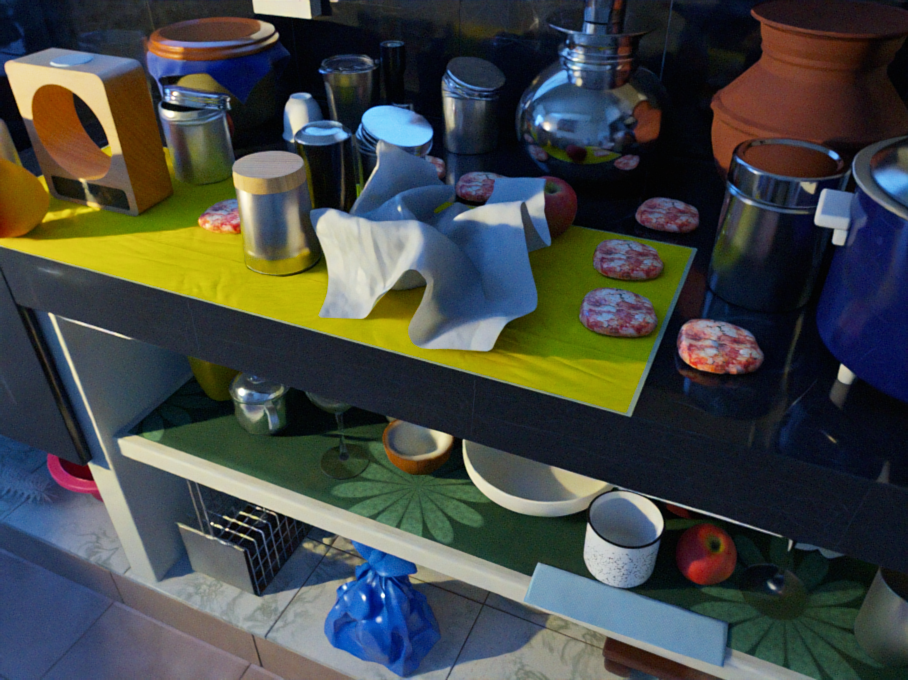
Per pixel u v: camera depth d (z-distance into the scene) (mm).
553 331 740
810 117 789
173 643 1327
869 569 920
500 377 681
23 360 1020
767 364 698
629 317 732
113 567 1325
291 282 817
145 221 936
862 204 599
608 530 953
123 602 1386
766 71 831
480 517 988
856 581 906
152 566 1276
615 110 897
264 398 1063
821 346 720
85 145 985
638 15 939
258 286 810
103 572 1345
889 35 741
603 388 668
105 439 1107
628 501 923
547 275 827
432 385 722
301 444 1101
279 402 1076
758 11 827
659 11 1013
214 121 988
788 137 765
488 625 1230
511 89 1158
